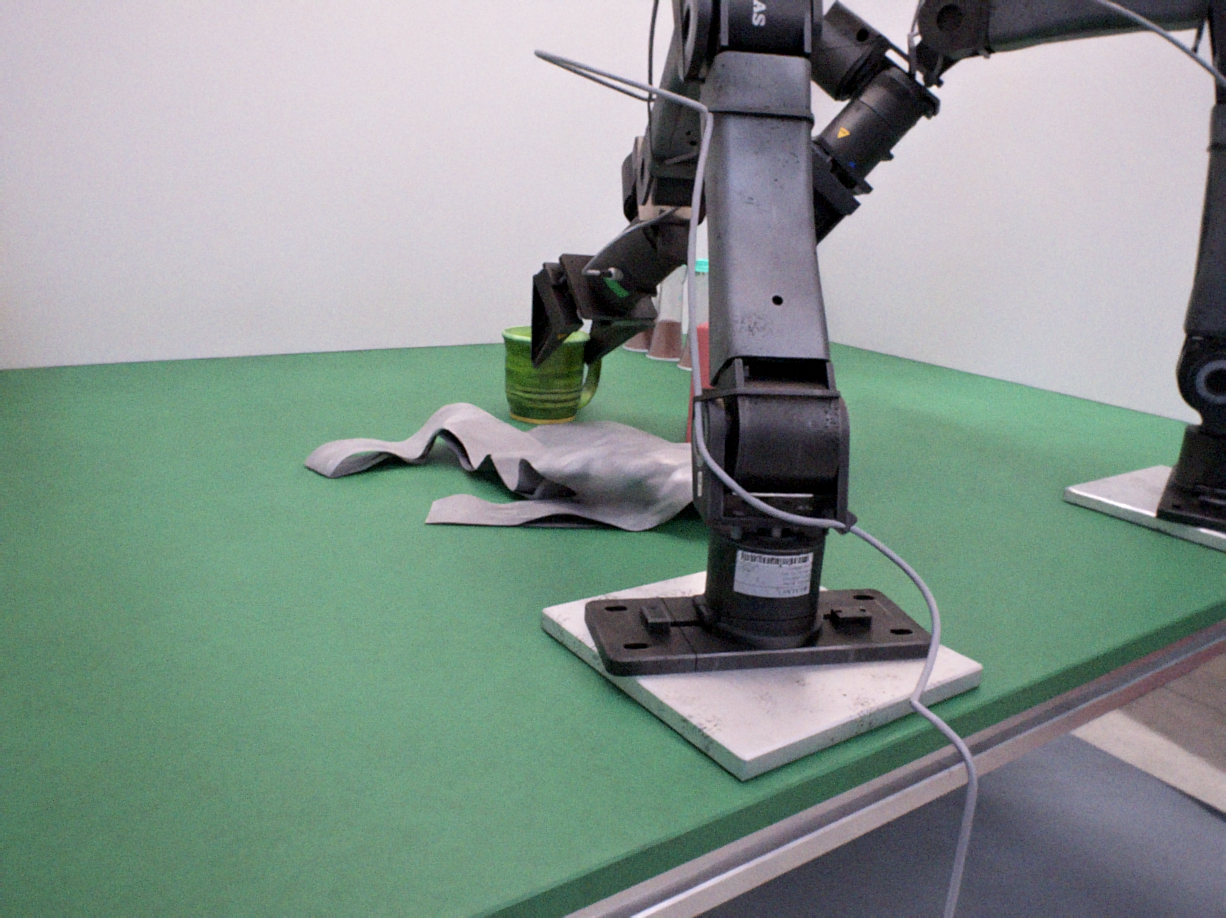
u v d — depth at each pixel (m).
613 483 0.759
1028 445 1.102
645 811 0.420
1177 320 1.276
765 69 0.573
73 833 0.381
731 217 0.559
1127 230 1.316
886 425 1.155
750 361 0.583
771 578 0.515
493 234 1.487
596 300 0.960
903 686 0.512
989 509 0.863
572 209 1.555
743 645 0.524
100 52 1.132
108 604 0.577
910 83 0.901
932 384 1.429
